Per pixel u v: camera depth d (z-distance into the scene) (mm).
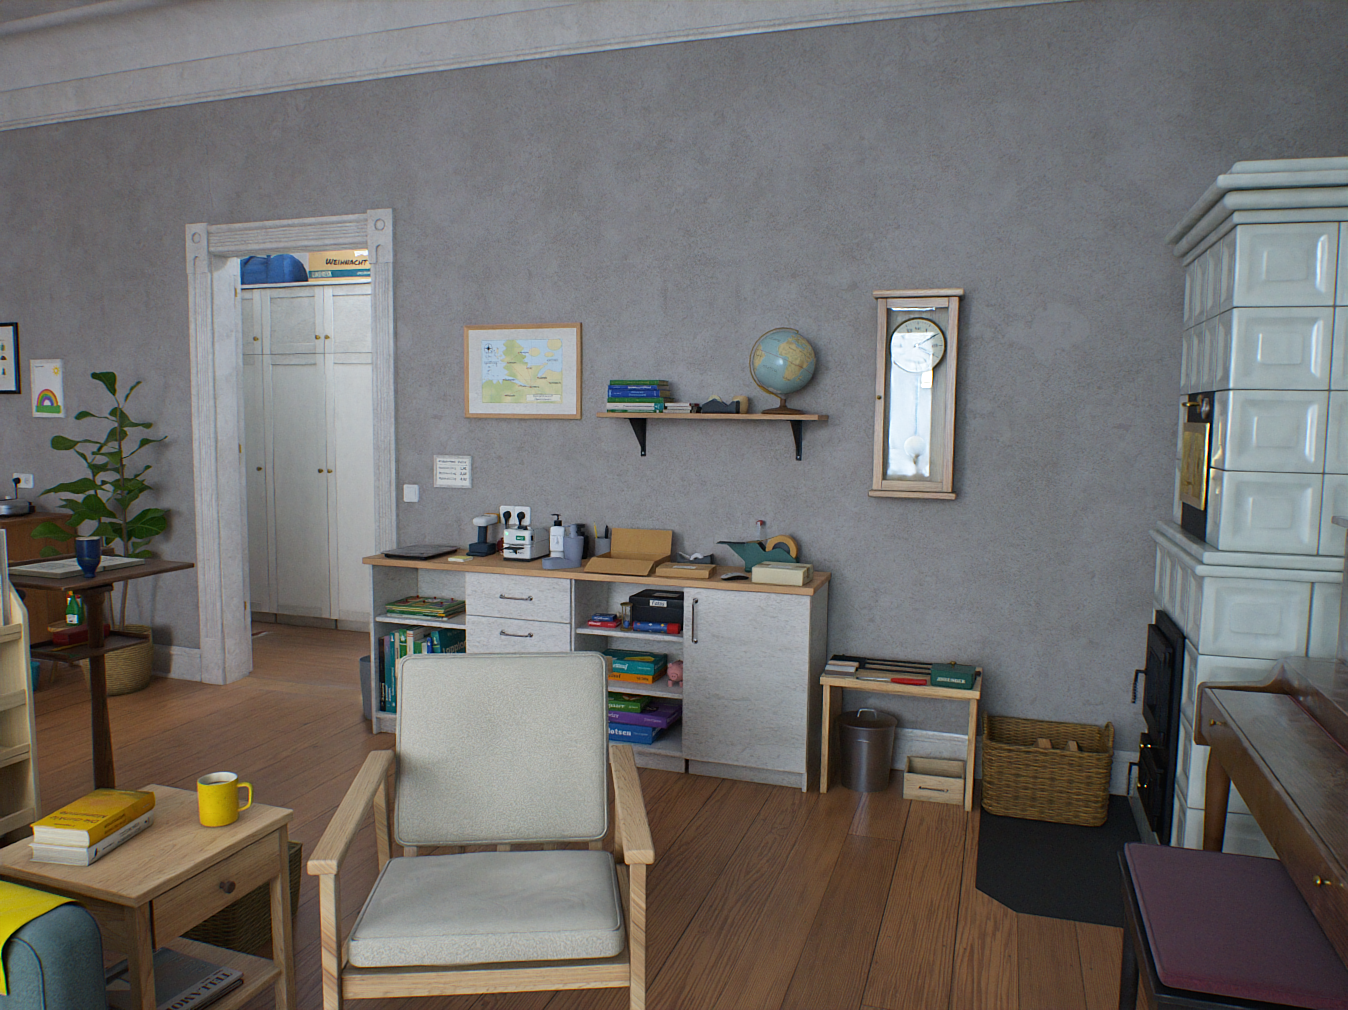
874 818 3507
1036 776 3463
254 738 4274
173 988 2062
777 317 4011
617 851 2569
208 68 4809
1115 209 3572
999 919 2796
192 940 2301
